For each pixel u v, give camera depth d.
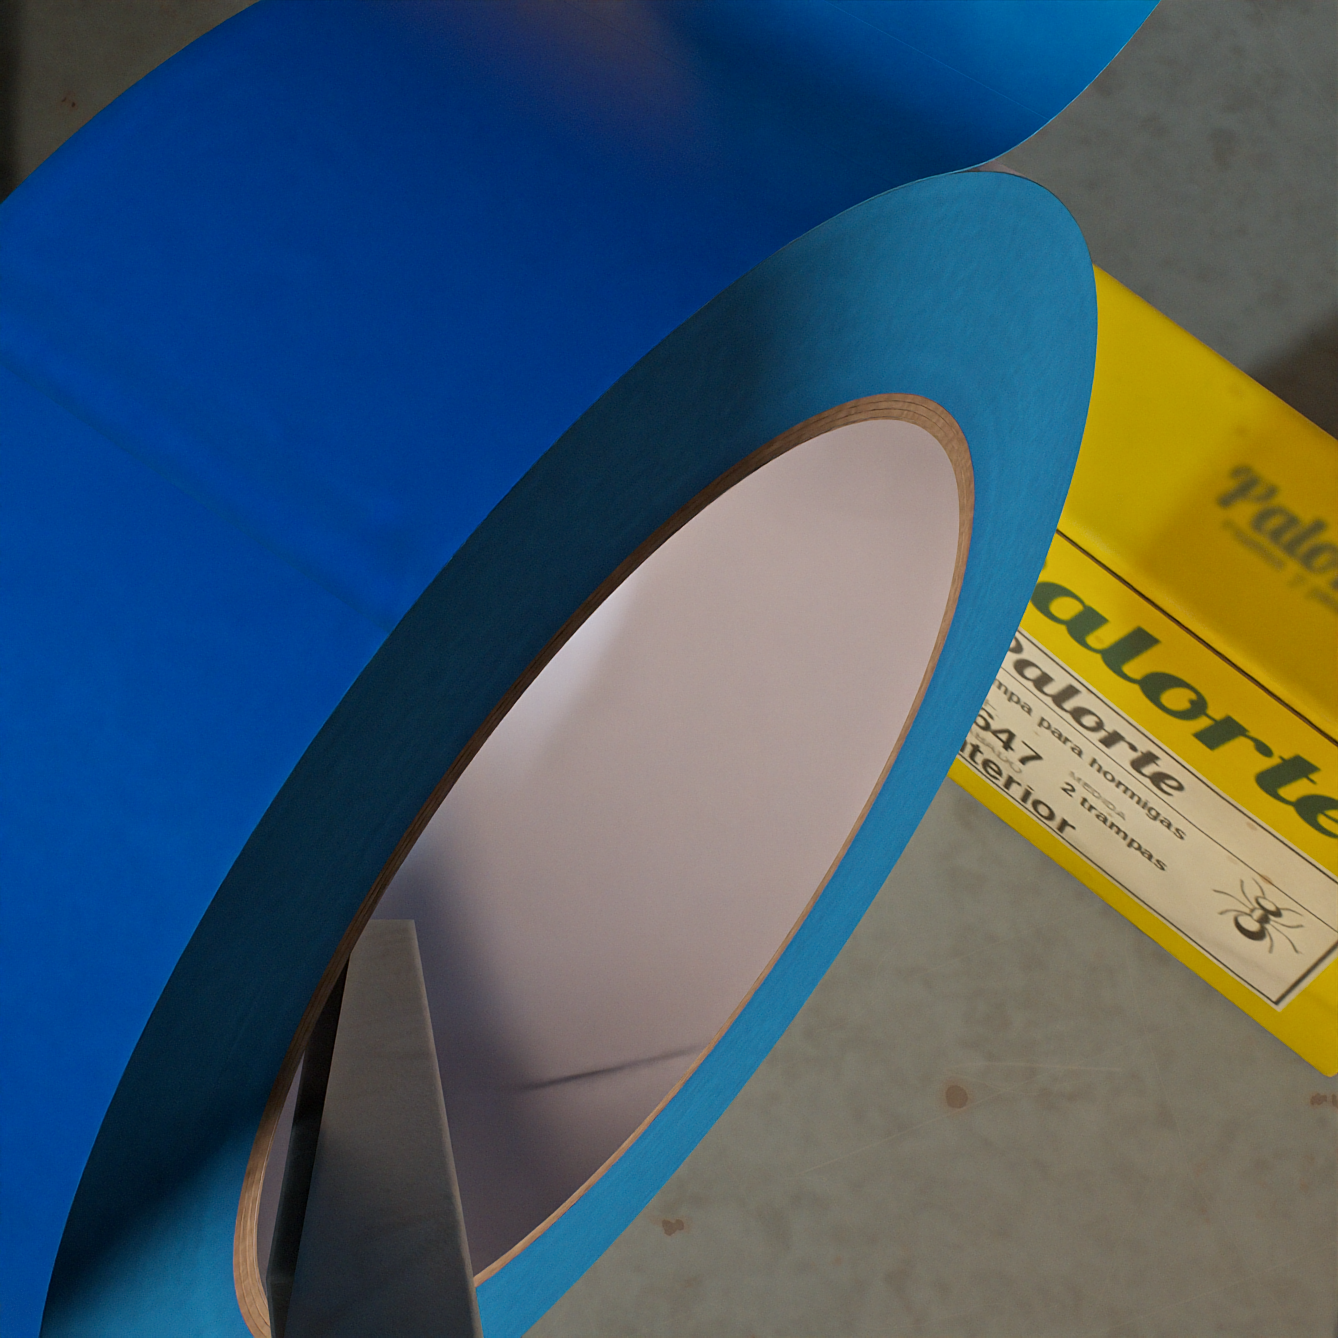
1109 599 0.346
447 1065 0.216
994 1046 0.415
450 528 0.133
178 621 0.134
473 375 0.137
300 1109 0.152
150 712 0.134
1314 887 0.368
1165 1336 0.399
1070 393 0.200
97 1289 0.146
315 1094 0.153
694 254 0.142
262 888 0.135
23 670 0.137
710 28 0.166
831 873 0.219
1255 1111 0.413
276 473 0.136
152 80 0.149
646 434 0.143
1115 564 0.338
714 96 0.155
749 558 0.215
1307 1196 0.408
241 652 0.133
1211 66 0.489
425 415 0.136
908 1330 0.398
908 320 0.165
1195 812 0.376
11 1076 0.138
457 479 0.134
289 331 0.139
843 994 0.417
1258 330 0.467
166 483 0.137
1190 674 0.346
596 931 0.223
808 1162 0.407
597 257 0.141
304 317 0.139
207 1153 0.148
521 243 0.142
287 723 0.131
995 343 0.180
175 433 0.138
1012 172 0.166
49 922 0.135
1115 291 0.353
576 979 0.221
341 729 0.132
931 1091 0.412
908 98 0.165
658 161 0.148
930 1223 0.404
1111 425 0.345
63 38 0.479
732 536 0.216
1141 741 0.371
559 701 0.228
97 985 0.134
